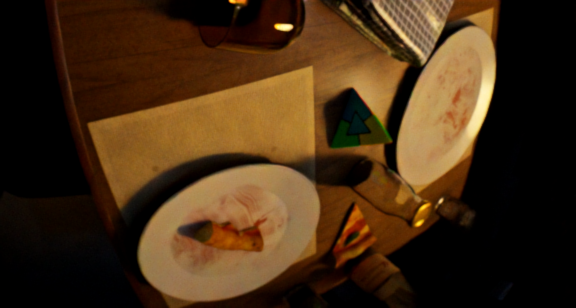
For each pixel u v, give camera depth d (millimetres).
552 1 842
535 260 3146
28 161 517
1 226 844
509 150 2908
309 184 441
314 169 471
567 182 3056
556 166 3018
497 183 2973
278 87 416
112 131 325
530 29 927
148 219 358
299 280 516
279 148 433
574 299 2332
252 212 421
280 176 418
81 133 309
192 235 382
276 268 453
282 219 450
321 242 518
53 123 536
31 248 908
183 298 374
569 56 837
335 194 506
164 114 351
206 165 385
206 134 379
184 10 346
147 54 334
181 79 355
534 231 3286
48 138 534
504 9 986
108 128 322
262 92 406
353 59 468
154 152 351
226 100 385
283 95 421
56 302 961
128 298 1139
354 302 978
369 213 567
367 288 502
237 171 382
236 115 394
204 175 386
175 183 369
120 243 344
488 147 2539
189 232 379
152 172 353
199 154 379
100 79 313
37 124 522
